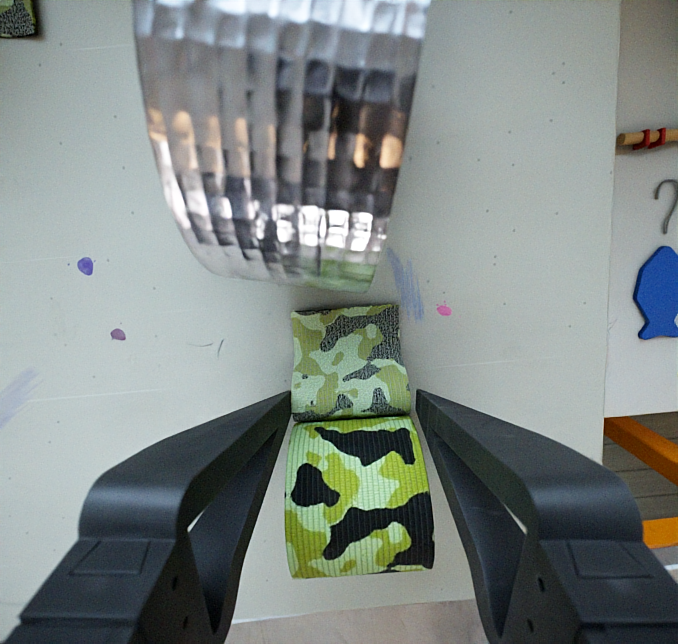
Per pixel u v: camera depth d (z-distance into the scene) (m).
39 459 0.165
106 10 0.134
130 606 0.053
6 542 0.172
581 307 0.156
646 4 0.226
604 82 0.141
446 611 0.240
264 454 0.114
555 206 0.149
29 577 0.175
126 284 0.152
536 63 0.139
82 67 0.137
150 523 0.063
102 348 0.156
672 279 0.253
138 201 0.146
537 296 0.155
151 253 0.149
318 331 0.155
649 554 0.059
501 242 0.151
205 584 0.085
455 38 0.137
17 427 0.162
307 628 0.241
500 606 0.082
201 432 0.091
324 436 0.129
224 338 0.156
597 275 0.154
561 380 0.162
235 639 0.241
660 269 0.251
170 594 0.061
